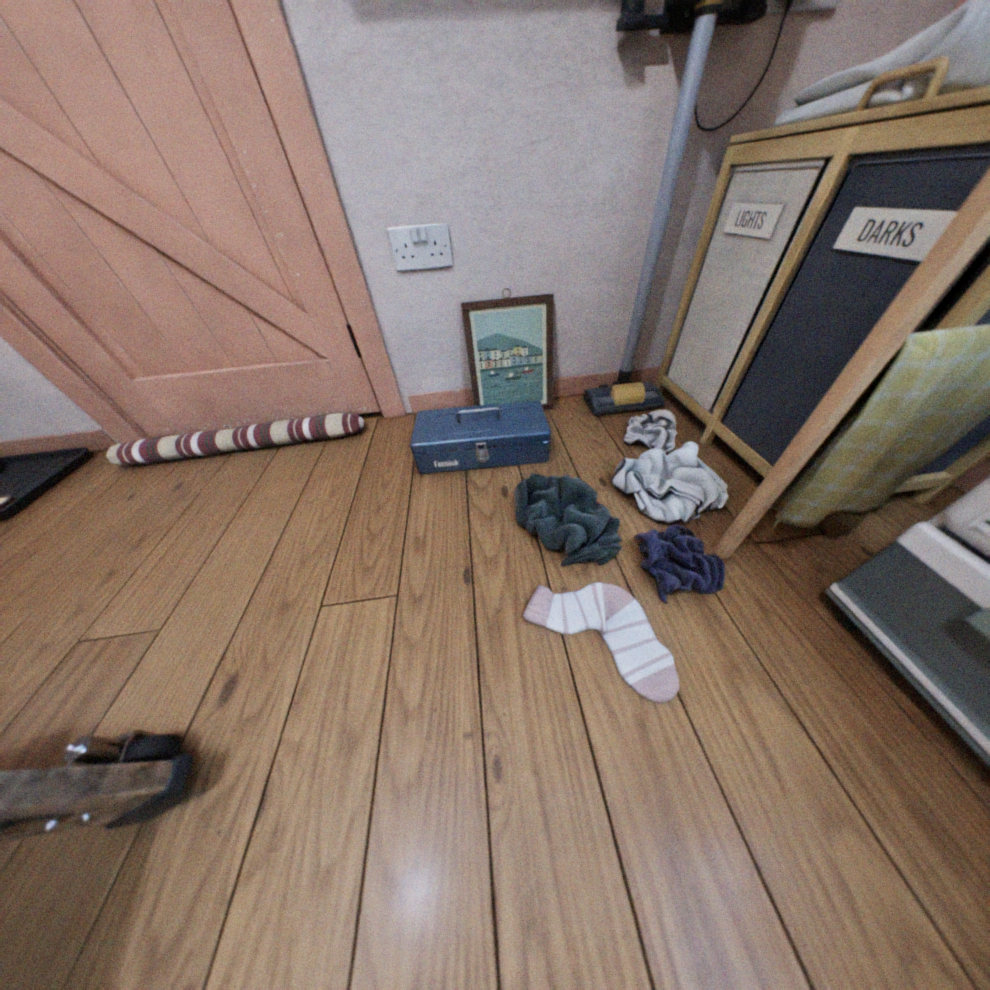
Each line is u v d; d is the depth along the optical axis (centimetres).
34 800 29.8
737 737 43.0
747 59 65.7
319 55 58.8
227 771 43.6
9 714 50.3
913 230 43.0
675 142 65.5
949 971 29.9
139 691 51.6
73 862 38.3
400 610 59.0
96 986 32.0
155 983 31.9
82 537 77.4
